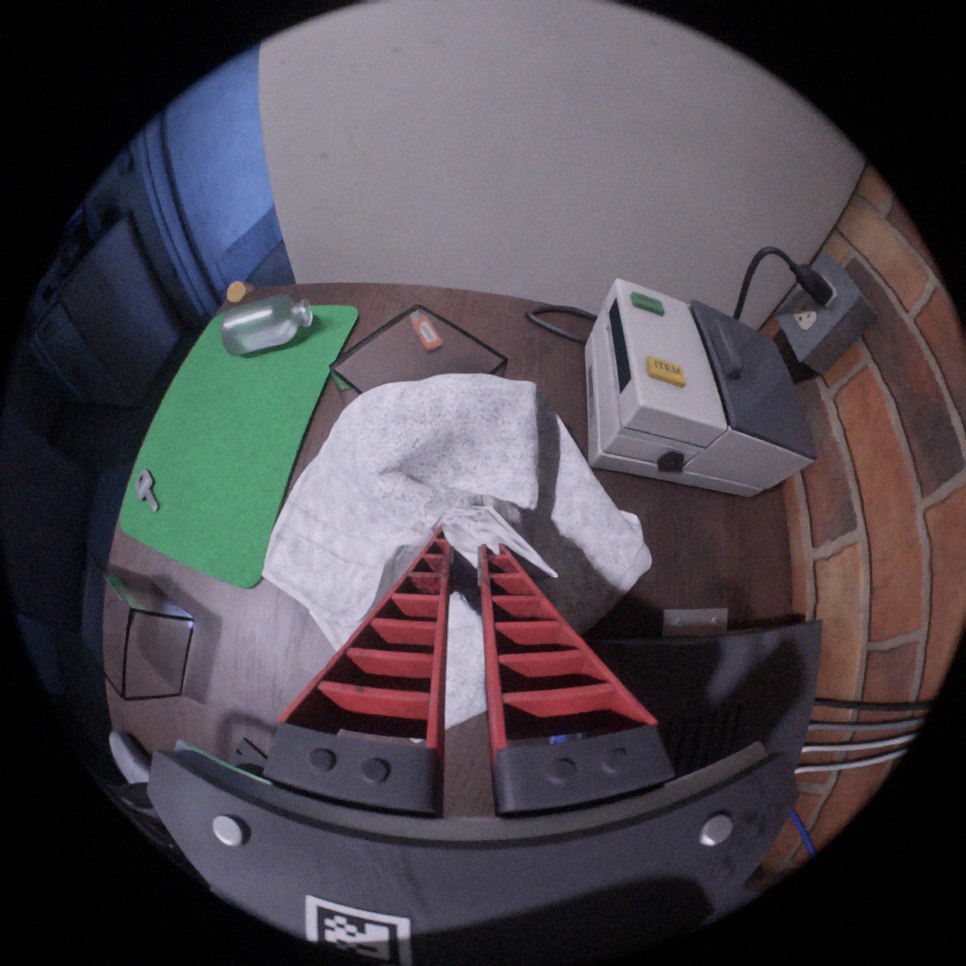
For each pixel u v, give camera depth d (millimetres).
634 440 214
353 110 150
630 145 174
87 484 396
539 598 86
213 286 1113
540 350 306
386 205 267
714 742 133
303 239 297
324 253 322
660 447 216
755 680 150
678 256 277
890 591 114
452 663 157
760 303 289
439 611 79
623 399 203
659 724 139
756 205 178
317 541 214
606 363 240
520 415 182
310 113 139
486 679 71
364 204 263
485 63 110
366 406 170
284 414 249
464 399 172
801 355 221
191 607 182
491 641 70
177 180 466
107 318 589
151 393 1034
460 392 171
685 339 210
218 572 194
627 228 264
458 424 174
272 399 253
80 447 847
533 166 219
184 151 366
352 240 308
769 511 272
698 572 240
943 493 62
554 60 100
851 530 181
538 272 341
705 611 226
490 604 83
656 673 151
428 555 104
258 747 150
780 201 155
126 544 184
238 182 866
